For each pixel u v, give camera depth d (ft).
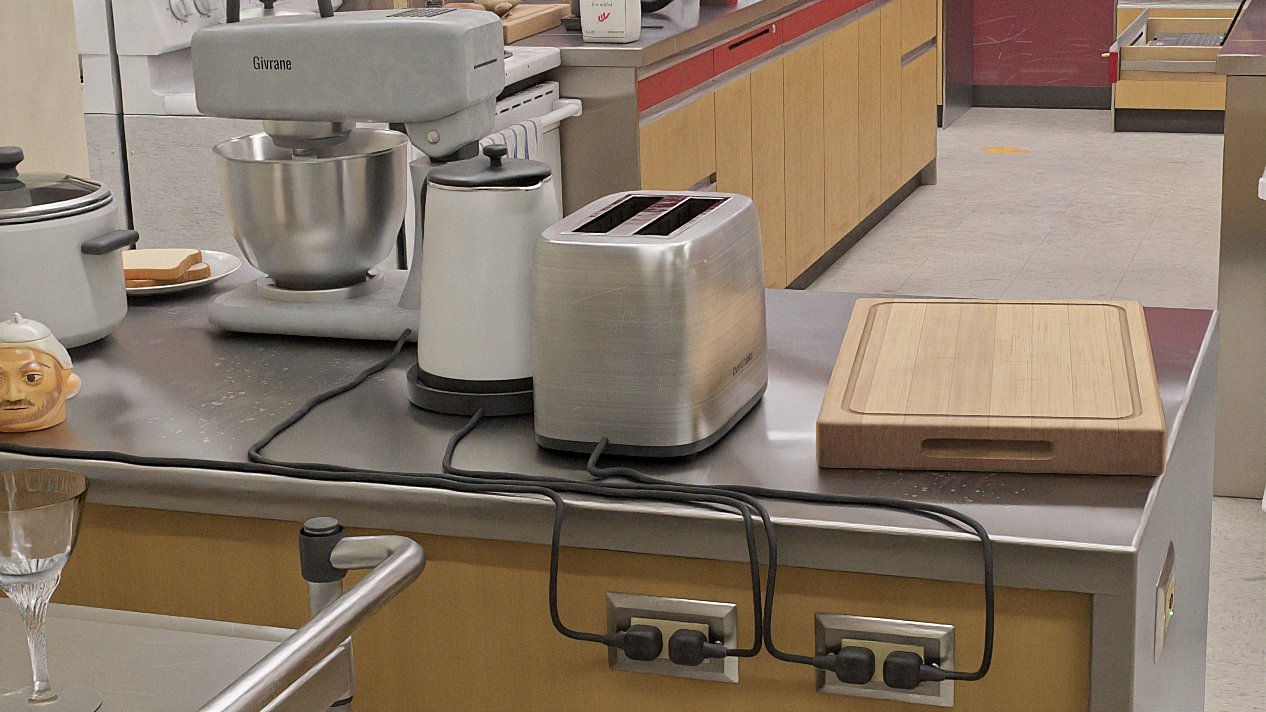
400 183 7.711
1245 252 14.227
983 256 22.015
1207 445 7.405
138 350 7.556
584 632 6.016
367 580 4.936
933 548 5.533
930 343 6.760
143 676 5.250
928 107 25.074
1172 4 28.202
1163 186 25.234
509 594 6.063
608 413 6.132
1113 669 5.459
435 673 6.212
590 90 15.443
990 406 6.085
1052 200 24.656
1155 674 6.007
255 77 7.534
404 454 6.299
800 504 5.762
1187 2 28.134
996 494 5.788
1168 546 6.155
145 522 6.409
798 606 5.780
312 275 7.649
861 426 5.990
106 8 13.707
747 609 5.832
